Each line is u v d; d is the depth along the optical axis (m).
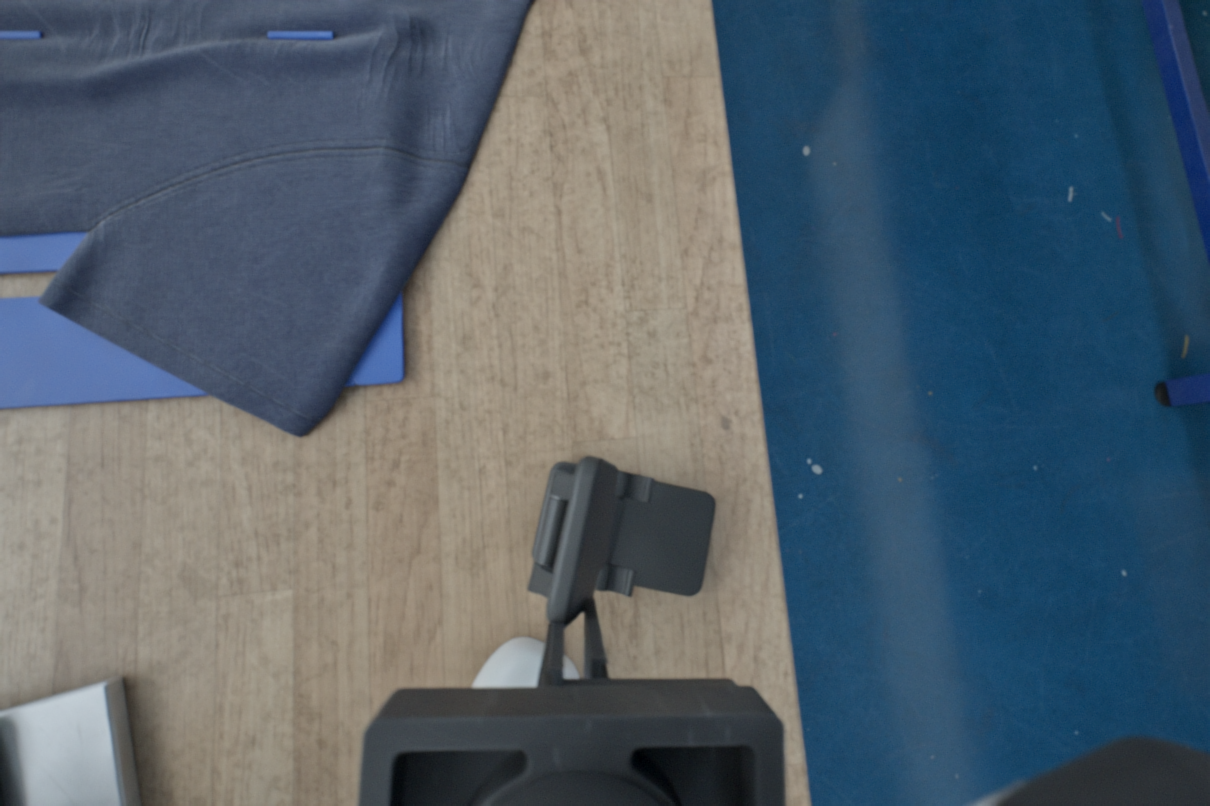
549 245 0.384
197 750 0.317
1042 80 1.443
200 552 0.333
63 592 0.323
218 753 0.318
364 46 0.375
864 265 1.311
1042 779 0.083
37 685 0.315
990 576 1.222
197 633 0.326
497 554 0.349
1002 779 1.156
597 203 0.393
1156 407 1.326
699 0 0.427
